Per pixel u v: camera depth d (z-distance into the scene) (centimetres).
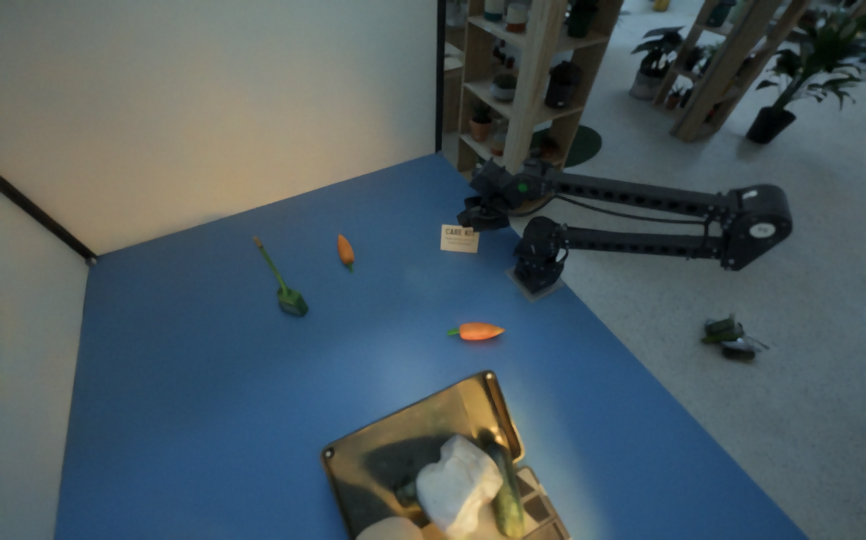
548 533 60.0
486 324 81.8
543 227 80.7
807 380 163.9
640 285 199.1
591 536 59.9
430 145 130.8
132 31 71.8
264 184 109.8
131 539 59.6
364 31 92.6
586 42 159.8
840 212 238.4
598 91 354.9
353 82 100.6
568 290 92.8
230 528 60.6
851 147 289.4
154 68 77.5
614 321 184.1
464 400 65.0
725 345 168.2
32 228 83.4
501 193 74.4
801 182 259.5
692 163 275.0
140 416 72.5
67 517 61.6
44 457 63.9
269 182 110.1
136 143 85.9
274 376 77.9
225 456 67.7
